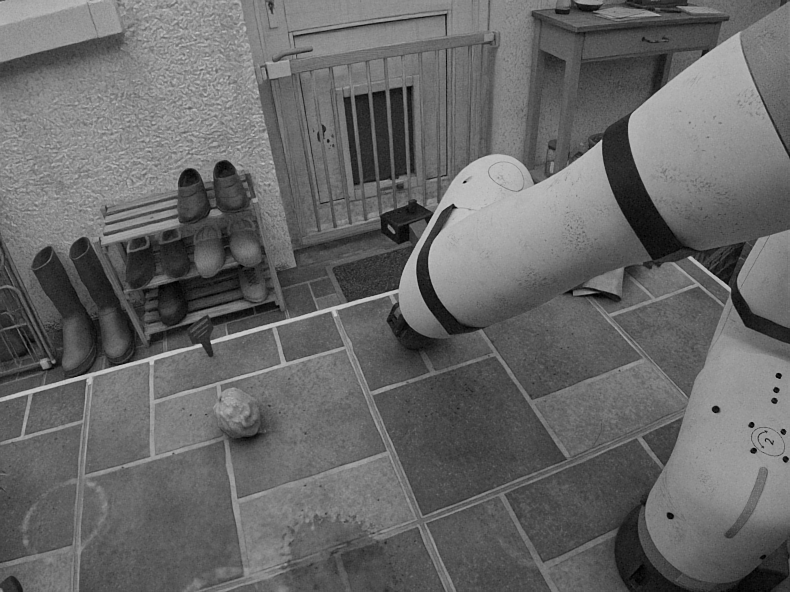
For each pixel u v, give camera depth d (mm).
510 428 745
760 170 254
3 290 1588
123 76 1481
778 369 472
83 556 620
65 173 1586
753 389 460
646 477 666
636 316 903
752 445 413
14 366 1761
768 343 490
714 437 440
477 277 439
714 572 451
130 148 1616
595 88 2081
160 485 701
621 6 1820
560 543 609
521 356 850
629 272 998
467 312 471
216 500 682
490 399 788
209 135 1685
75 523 657
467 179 569
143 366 881
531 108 1999
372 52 1734
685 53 2119
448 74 1988
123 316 1805
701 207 289
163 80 1529
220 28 1496
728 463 410
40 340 1717
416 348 879
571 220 365
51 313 1860
